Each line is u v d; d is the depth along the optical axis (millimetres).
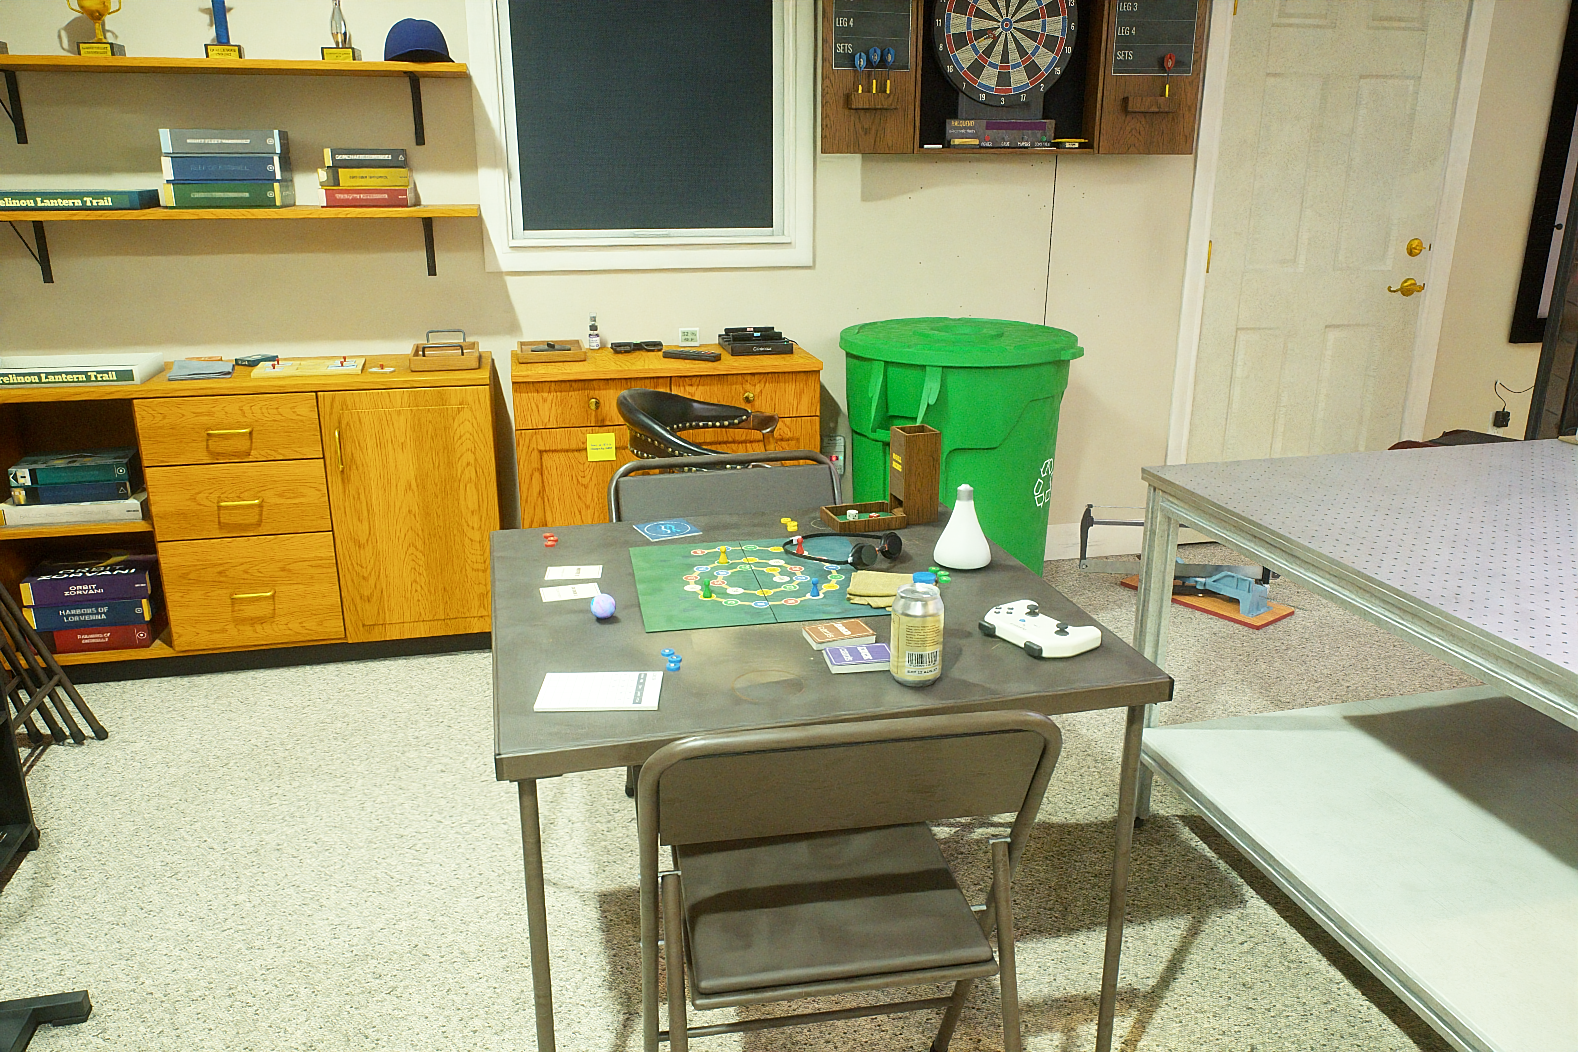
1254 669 3273
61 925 2178
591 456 3283
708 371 3269
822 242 3652
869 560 1909
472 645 3378
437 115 3302
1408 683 3189
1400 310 4195
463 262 3432
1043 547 3543
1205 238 3926
